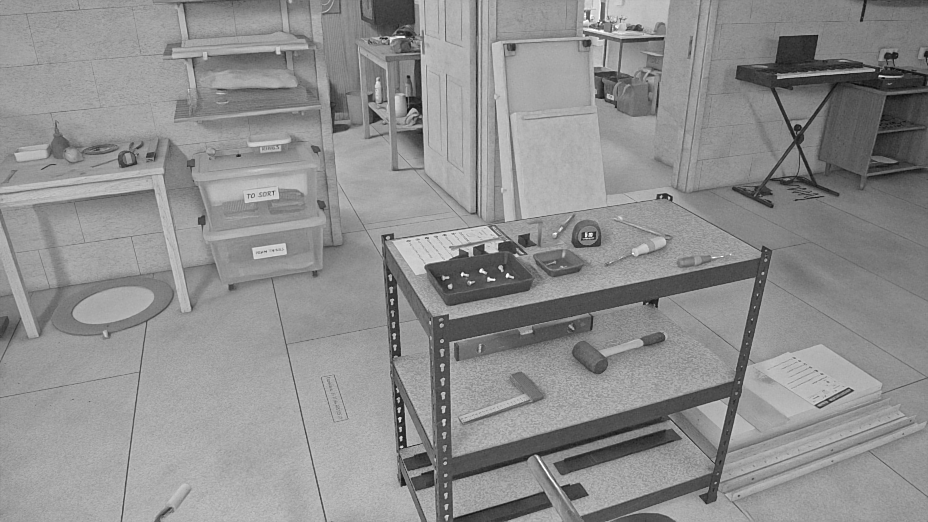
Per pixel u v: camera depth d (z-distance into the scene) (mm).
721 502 1989
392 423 2346
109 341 2835
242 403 2449
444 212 4189
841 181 4717
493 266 1575
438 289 1436
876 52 4608
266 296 3203
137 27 2949
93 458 2171
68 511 1956
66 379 2578
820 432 2219
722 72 4200
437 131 4471
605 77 7086
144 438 2267
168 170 3259
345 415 2387
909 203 4310
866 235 3826
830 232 3869
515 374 1788
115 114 3066
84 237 3242
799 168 4666
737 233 3861
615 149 5450
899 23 4575
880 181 4720
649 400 1701
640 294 1522
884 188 4581
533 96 3596
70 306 3088
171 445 2236
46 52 2856
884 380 2533
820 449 2185
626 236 1742
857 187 4599
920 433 2245
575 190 3636
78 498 2006
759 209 4211
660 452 2015
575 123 3608
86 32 2882
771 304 3094
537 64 3568
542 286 1491
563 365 1849
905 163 4666
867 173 4450
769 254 1622
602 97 7224
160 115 3140
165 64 3056
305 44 2792
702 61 4111
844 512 1935
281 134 3265
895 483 2034
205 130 3244
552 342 1956
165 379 2584
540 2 3581
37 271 3225
